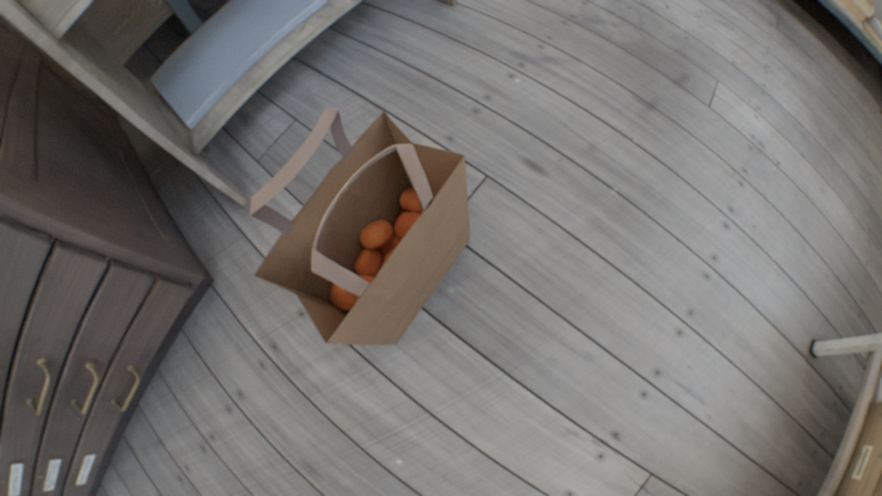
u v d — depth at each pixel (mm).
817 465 420
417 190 310
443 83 777
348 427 567
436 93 764
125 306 413
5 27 245
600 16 831
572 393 563
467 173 699
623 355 574
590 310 604
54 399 300
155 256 462
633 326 588
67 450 336
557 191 676
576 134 712
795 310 554
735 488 455
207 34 647
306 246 413
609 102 734
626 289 609
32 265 226
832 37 854
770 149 679
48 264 254
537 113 733
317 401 584
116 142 651
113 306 388
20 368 224
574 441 536
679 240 631
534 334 599
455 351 600
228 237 694
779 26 845
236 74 594
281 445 558
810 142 681
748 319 565
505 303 619
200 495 518
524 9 846
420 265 447
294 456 551
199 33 656
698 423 517
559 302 612
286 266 392
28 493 213
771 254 600
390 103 764
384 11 876
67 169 348
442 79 777
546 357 585
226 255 682
